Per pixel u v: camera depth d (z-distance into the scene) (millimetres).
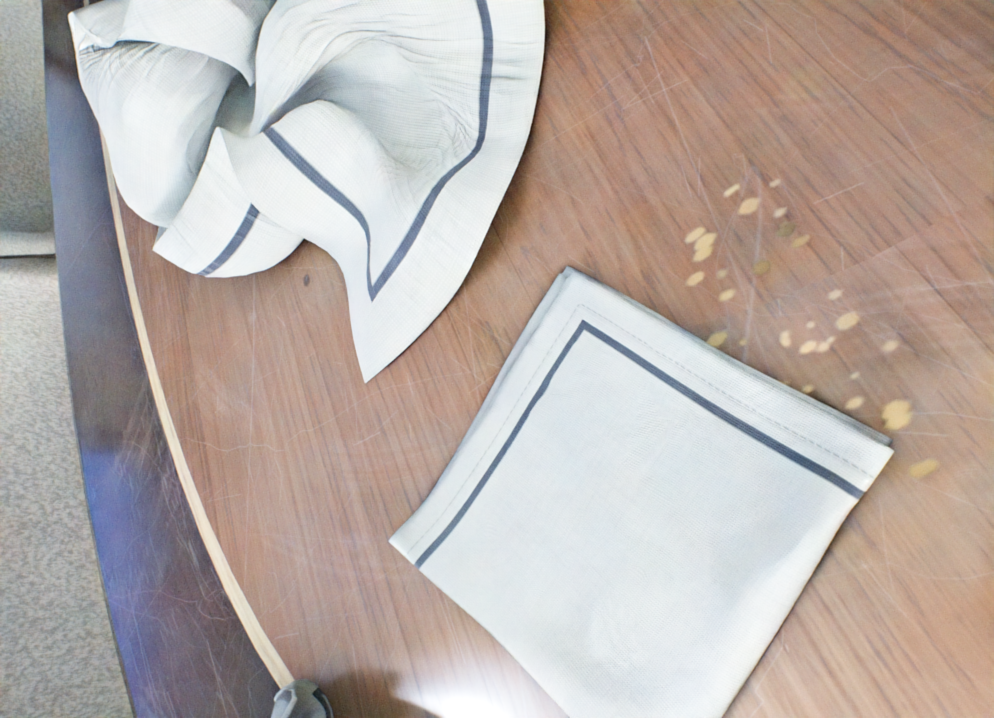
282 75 257
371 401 249
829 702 148
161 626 283
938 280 157
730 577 161
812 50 189
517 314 222
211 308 325
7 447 485
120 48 295
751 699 156
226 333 312
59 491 496
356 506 240
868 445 150
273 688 239
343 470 248
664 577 172
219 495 284
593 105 227
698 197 197
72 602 458
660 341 188
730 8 207
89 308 397
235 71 310
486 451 211
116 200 415
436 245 229
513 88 247
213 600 269
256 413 285
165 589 288
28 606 438
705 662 158
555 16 248
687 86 209
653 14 223
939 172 163
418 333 243
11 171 814
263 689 242
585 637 179
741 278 183
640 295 199
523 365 211
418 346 243
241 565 265
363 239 261
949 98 166
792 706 151
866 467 149
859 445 151
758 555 158
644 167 210
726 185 193
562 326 208
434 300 238
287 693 220
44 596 448
